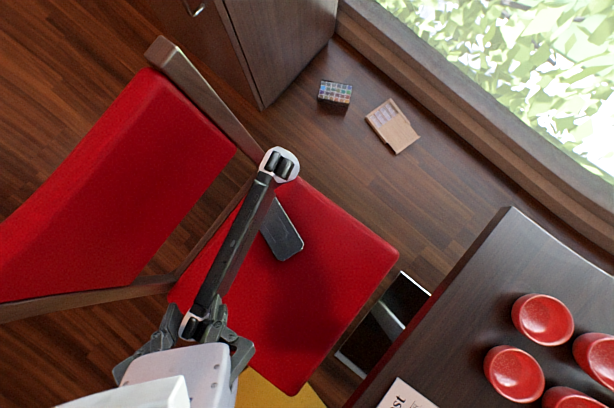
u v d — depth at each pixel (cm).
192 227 126.5
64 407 21.7
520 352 47.7
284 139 128.6
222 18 67.3
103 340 123.9
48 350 123.8
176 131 47.0
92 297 56.3
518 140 114.1
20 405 122.8
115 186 43.9
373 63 130.3
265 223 76.3
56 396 122.8
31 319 124.5
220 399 28.5
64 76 130.5
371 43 122.7
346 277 77.3
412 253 125.6
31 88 130.1
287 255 75.8
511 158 119.7
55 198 38.7
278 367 76.2
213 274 38.7
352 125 128.9
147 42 131.3
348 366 121.9
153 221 56.3
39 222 38.7
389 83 129.9
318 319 76.7
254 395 121.2
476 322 51.4
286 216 76.2
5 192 127.6
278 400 121.0
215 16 68.0
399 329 122.7
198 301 38.4
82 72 130.6
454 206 126.7
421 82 121.7
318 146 128.4
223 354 32.0
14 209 127.2
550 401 48.1
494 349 48.9
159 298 124.8
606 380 49.4
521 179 123.0
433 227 126.2
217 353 32.0
